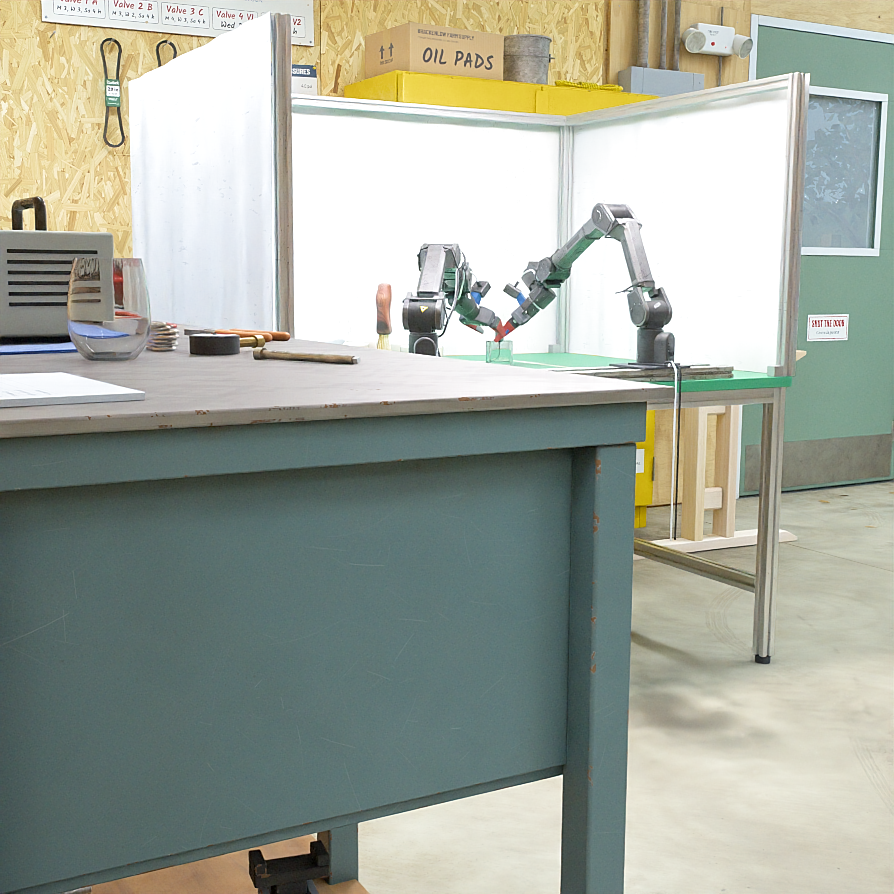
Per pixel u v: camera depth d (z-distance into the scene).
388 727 1.045
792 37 5.367
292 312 2.421
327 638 1.006
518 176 3.823
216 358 1.394
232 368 1.251
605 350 3.782
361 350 1.555
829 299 5.676
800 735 2.697
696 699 2.921
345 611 1.011
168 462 0.880
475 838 2.195
